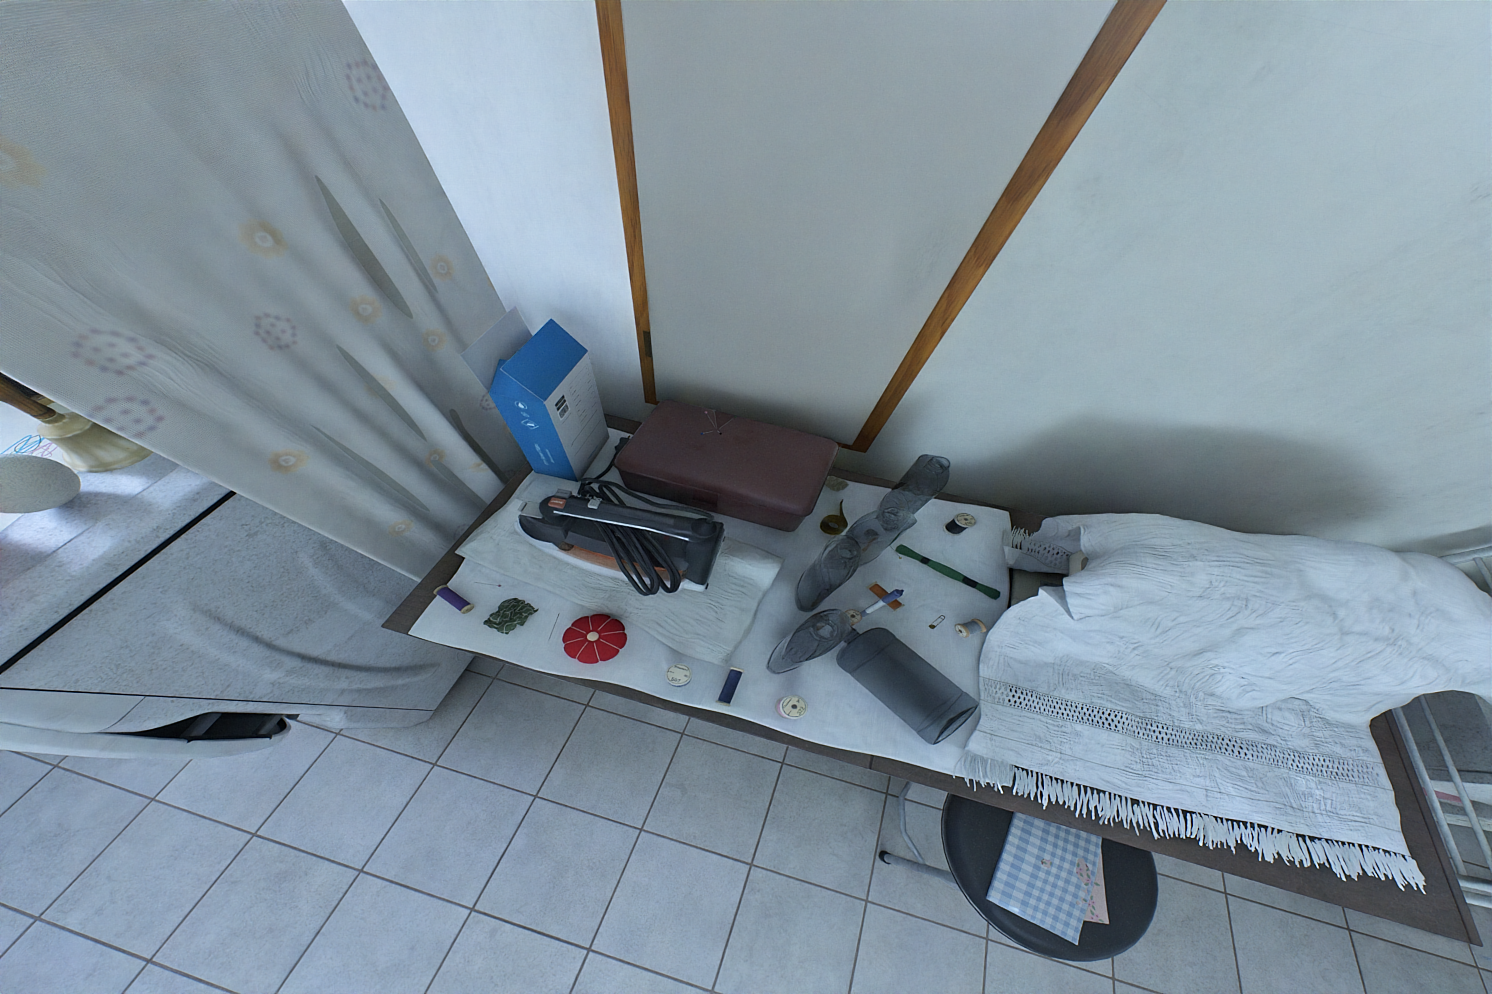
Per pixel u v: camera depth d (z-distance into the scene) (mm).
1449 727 739
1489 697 555
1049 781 591
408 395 645
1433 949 1087
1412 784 623
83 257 355
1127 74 398
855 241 551
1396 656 512
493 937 1000
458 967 971
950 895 1088
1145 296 552
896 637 692
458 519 845
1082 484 873
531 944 997
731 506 747
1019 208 492
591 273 733
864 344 680
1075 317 596
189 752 665
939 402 784
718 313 699
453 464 786
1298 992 1030
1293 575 507
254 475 513
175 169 381
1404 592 502
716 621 685
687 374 838
